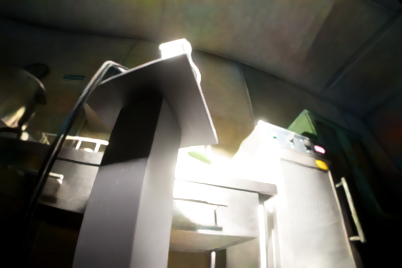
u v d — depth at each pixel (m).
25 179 0.414
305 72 2.134
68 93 1.305
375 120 2.387
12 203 0.503
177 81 0.308
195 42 2.024
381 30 1.576
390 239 0.723
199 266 0.919
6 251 0.122
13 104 0.727
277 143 0.758
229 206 0.515
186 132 0.423
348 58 1.845
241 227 0.491
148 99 0.346
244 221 0.502
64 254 0.788
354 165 0.961
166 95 0.336
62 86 1.340
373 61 1.839
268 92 1.965
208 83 1.746
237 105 1.667
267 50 1.983
